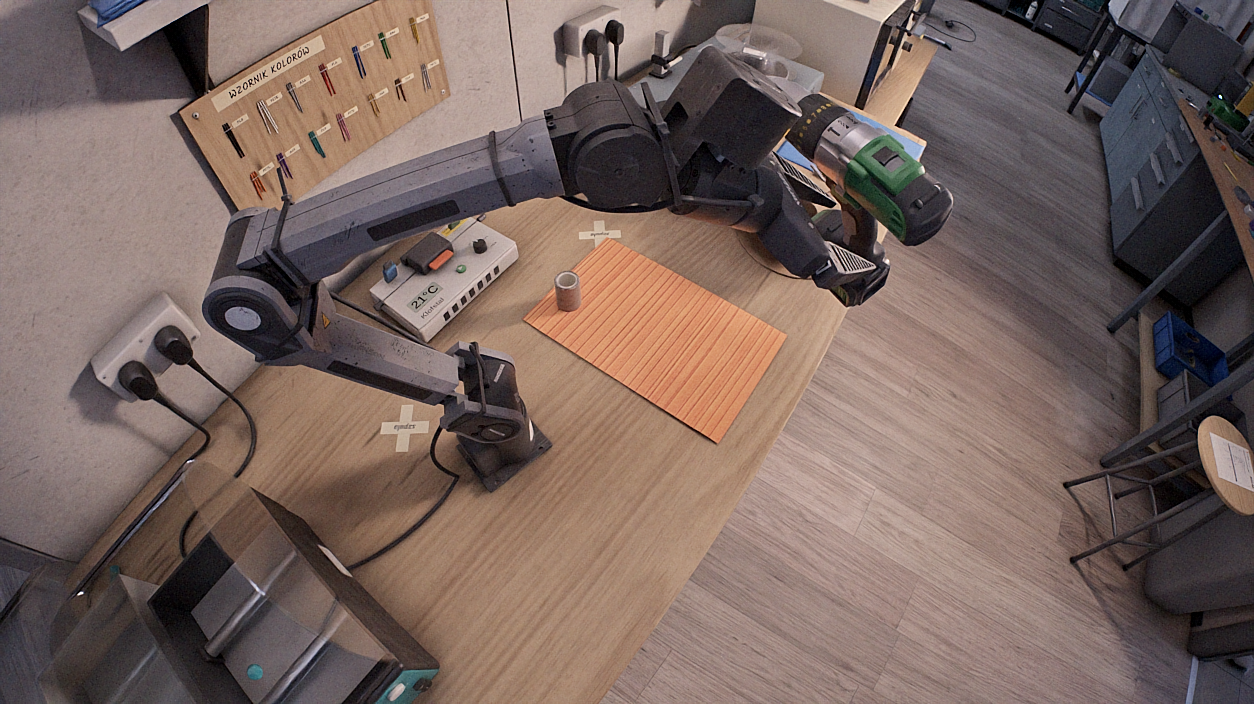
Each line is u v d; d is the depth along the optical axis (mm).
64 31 278
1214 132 1531
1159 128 2008
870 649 1263
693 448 657
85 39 300
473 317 762
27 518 415
